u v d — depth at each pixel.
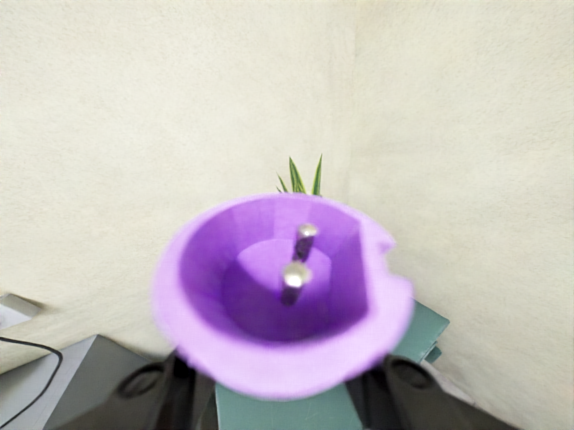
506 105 0.293
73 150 0.286
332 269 0.052
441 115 0.368
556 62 0.242
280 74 0.394
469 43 0.298
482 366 0.530
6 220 0.281
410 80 0.387
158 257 0.430
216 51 0.323
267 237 0.063
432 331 0.332
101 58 0.261
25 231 0.297
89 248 0.352
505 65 0.278
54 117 0.262
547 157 0.281
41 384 0.336
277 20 0.350
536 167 0.294
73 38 0.242
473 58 0.301
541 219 0.313
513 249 0.361
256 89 0.383
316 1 0.370
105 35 0.254
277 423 0.241
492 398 0.547
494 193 0.350
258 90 0.385
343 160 0.614
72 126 0.275
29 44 0.228
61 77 0.250
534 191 0.306
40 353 0.388
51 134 0.268
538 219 0.316
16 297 0.325
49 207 0.299
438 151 0.398
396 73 0.404
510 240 0.359
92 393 0.361
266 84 0.388
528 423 0.485
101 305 0.410
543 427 0.456
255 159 0.449
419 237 0.527
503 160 0.321
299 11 0.362
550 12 0.232
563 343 0.356
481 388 0.566
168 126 0.334
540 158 0.287
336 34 0.419
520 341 0.419
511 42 0.265
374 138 0.516
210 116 0.361
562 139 0.263
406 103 0.412
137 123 0.310
